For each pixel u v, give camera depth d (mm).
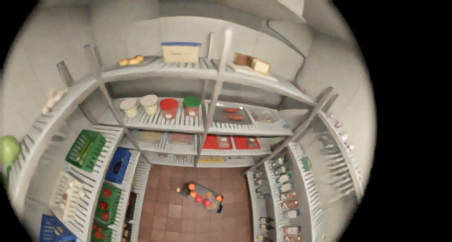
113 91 1020
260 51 612
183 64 490
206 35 602
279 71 693
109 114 847
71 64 408
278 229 415
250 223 896
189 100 799
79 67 500
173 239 819
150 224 941
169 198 1233
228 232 860
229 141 1191
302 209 373
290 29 348
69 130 499
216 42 635
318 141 431
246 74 467
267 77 462
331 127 226
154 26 551
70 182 330
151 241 765
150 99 800
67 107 250
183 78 908
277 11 185
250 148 1119
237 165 1400
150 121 793
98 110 848
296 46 435
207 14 471
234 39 591
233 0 268
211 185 1376
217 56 724
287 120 887
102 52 654
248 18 429
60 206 194
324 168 305
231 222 961
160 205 1150
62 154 411
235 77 426
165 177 1448
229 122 807
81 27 331
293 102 778
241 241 722
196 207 1152
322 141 383
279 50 543
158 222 976
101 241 338
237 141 1194
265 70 469
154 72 437
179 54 492
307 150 554
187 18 508
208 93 1016
